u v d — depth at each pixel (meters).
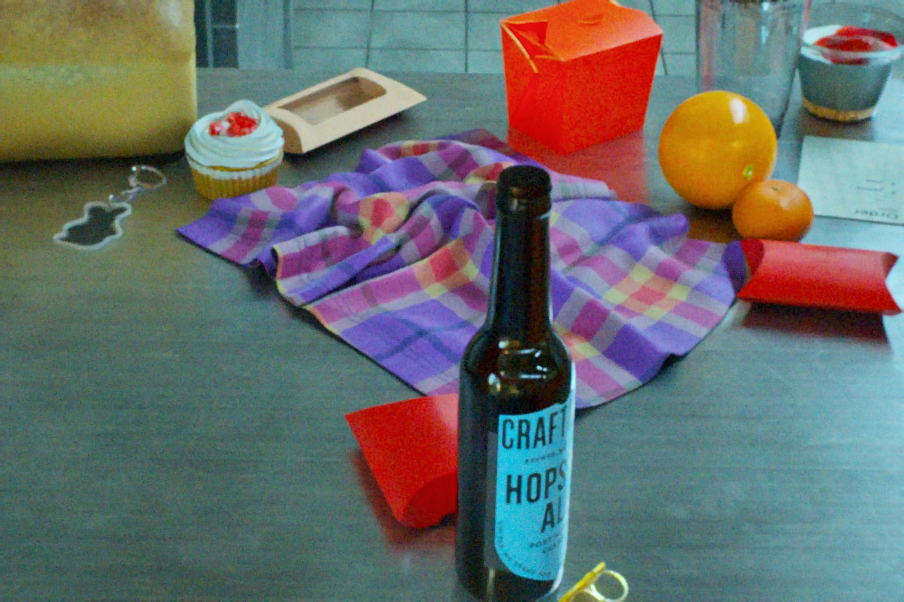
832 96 1.434
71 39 1.310
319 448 1.082
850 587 0.986
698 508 1.040
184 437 1.089
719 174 1.284
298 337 1.181
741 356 1.170
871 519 1.035
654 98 1.481
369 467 1.067
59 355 1.159
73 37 1.310
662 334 1.185
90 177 1.355
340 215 1.270
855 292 1.194
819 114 1.451
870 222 1.318
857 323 1.205
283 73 1.509
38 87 1.322
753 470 1.071
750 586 0.985
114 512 1.029
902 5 4.234
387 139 1.414
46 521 1.022
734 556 1.006
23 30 1.304
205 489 1.048
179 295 1.221
